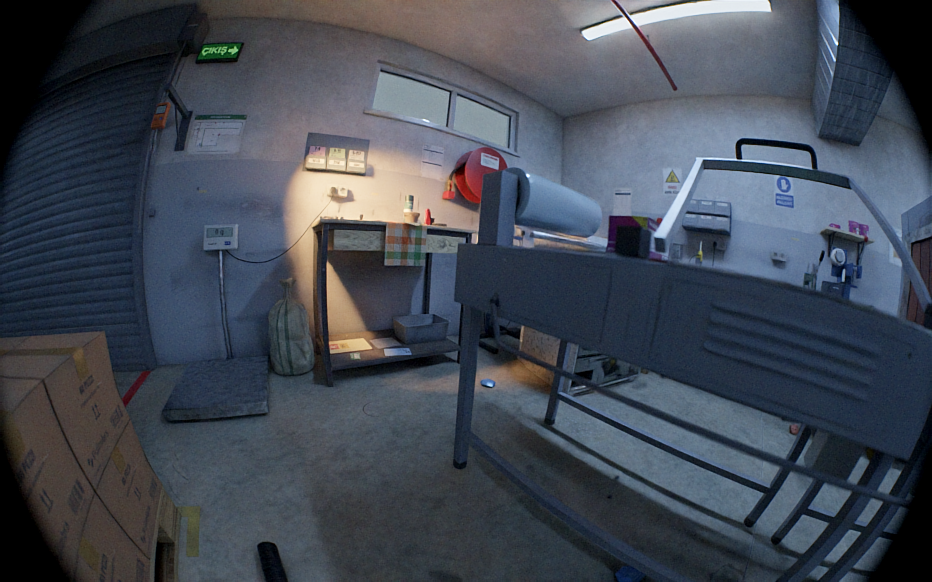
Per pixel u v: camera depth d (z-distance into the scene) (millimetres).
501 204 692
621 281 449
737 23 551
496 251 711
